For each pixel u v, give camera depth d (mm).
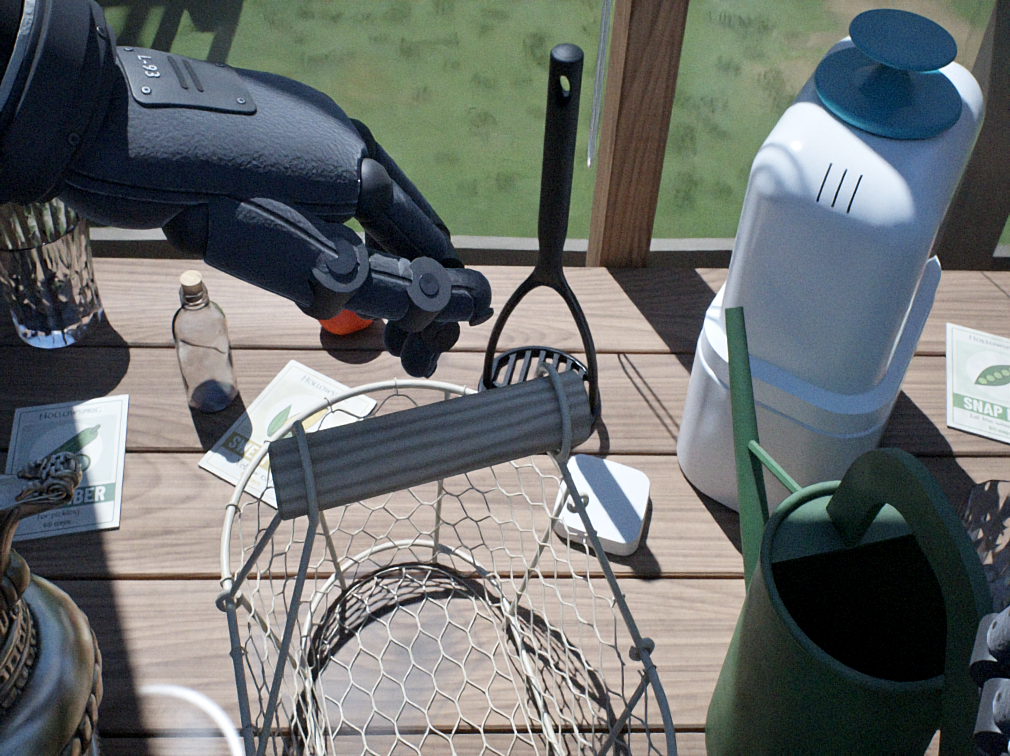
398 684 627
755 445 617
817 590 602
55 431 749
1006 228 2377
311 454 417
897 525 532
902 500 467
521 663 627
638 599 676
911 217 565
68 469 441
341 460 419
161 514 706
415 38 2854
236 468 733
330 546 653
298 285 333
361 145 350
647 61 794
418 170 2436
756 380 657
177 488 721
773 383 652
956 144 608
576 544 703
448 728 612
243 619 654
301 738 602
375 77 2707
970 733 436
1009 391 819
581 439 454
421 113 2602
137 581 669
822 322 617
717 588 685
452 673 634
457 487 732
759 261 621
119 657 632
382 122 2566
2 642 480
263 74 356
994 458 774
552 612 666
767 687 517
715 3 3067
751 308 641
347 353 819
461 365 816
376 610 661
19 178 290
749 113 2665
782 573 586
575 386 449
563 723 616
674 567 695
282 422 764
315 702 618
